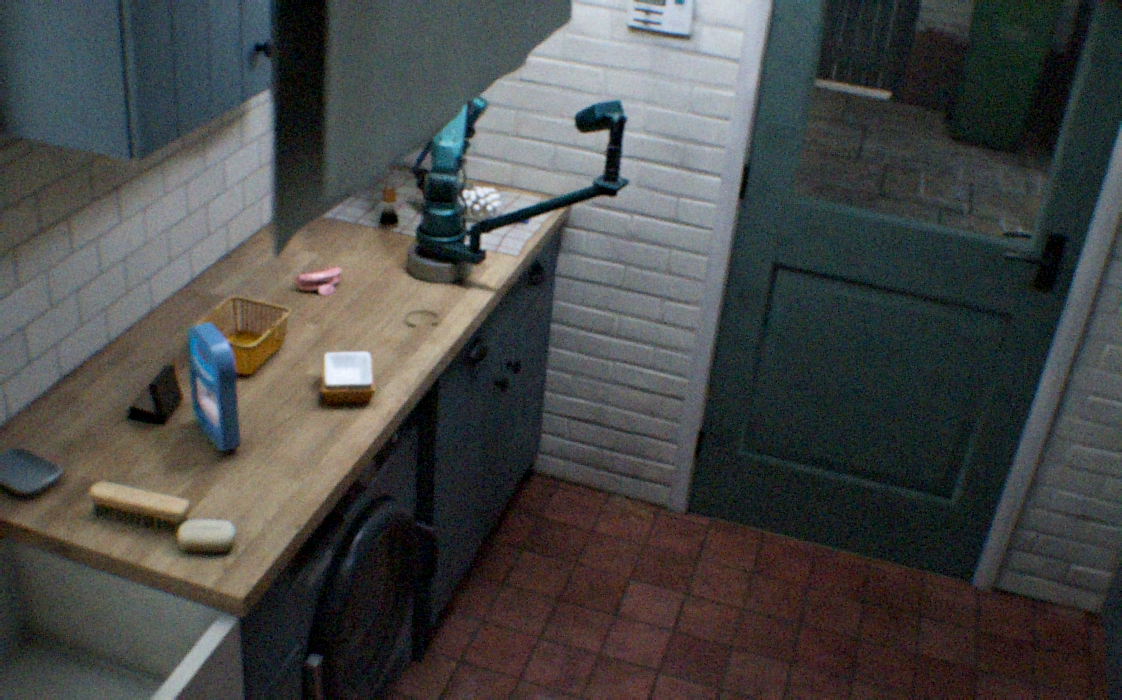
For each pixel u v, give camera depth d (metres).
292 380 2.275
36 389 2.137
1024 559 3.229
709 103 2.916
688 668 2.952
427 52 0.694
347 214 2.949
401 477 2.516
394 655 2.754
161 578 1.785
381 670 2.520
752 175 2.969
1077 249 2.796
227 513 1.913
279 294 2.567
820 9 2.731
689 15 2.802
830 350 3.128
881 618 3.165
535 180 3.162
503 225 2.555
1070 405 2.983
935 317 2.994
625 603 3.143
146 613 1.835
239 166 2.671
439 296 2.618
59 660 1.924
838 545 3.396
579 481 3.574
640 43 2.903
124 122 1.746
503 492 3.245
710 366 3.254
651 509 3.506
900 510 3.280
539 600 3.126
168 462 2.016
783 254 3.041
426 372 2.340
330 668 2.229
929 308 2.992
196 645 1.709
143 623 1.849
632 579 3.232
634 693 2.864
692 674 2.935
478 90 0.799
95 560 1.817
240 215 2.727
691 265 3.135
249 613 1.842
